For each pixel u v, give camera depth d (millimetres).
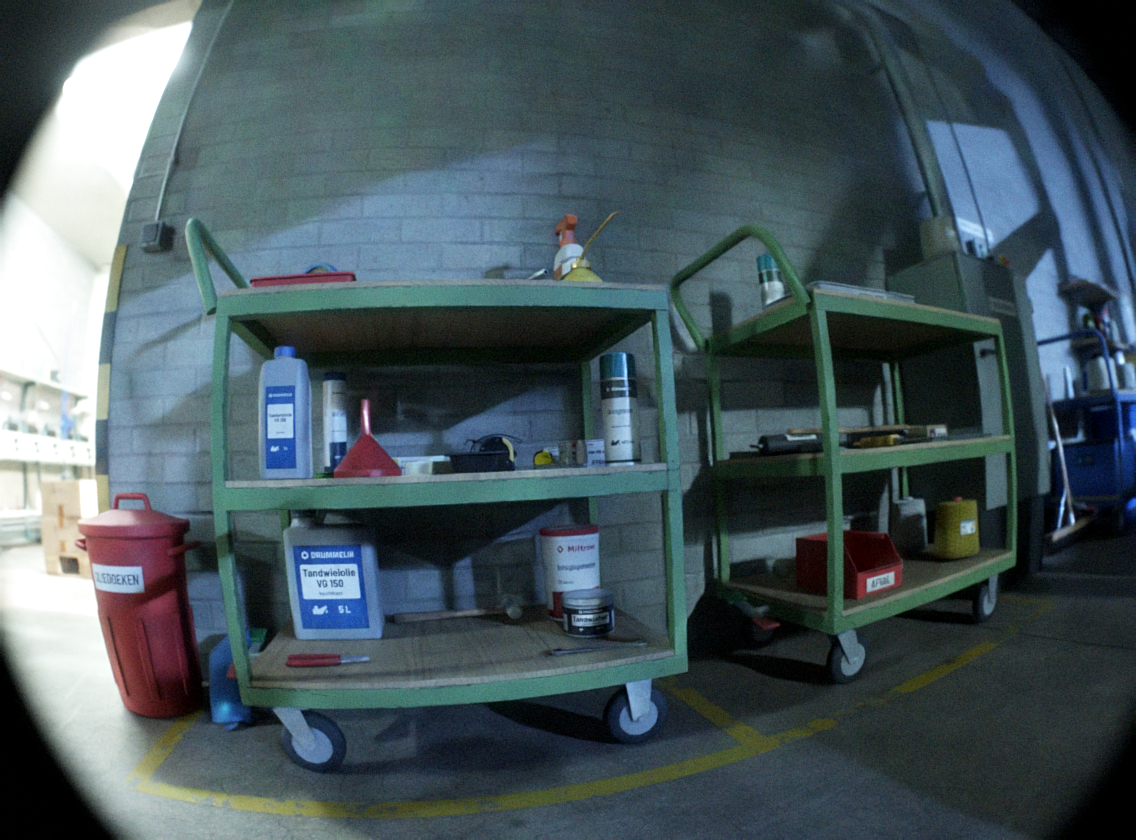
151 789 571
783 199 1775
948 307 1614
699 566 1566
